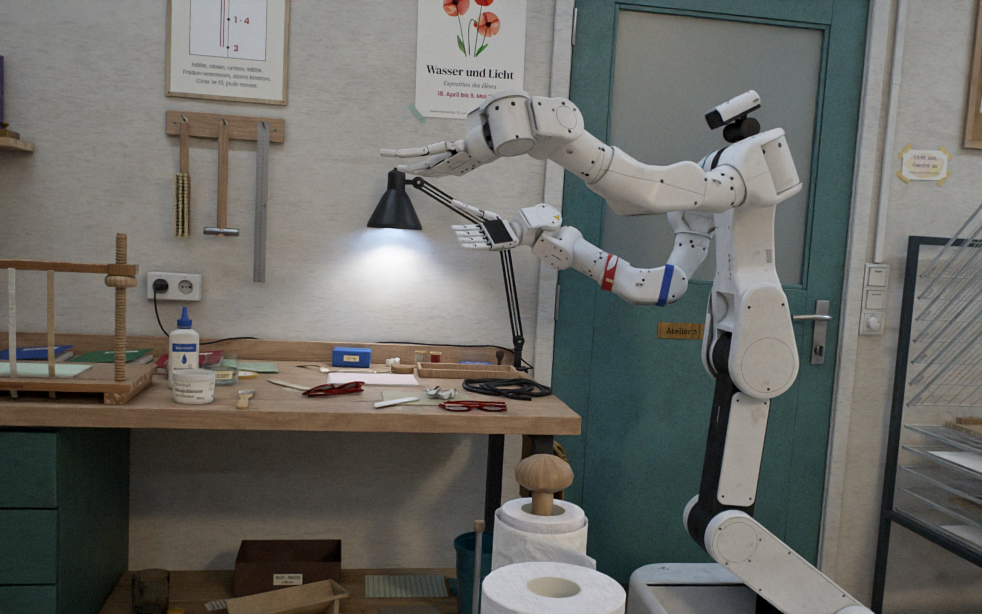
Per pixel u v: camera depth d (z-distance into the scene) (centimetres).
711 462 216.1
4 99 230.3
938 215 279.5
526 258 258.4
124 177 237.3
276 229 245.5
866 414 282.7
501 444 252.2
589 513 270.6
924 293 271.3
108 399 176.4
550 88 253.6
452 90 249.4
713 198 174.1
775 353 203.9
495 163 253.9
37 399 177.5
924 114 275.0
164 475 247.4
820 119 270.2
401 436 257.7
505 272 249.6
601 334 265.2
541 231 231.1
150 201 239.0
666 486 274.0
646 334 267.6
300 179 245.1
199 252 242.6
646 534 274.6
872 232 276.3
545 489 76.2
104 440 211.9
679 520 276.0
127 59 234.3
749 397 209.8
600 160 163.5
